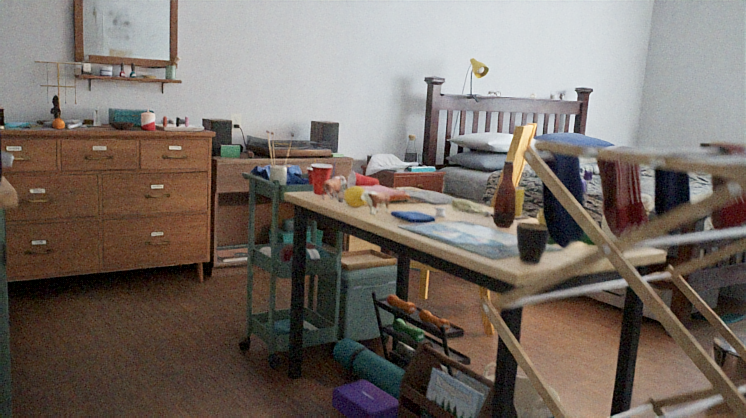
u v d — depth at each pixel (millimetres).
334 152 4471
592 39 6031
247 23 4248
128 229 3604
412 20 4931
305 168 4198
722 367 2498
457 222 2204
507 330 1367
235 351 2975
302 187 2723
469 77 5324
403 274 2950
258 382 2685
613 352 3222
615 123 6416
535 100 5458
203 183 3788
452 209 2470
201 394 2557
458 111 5154
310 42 4511
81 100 3795
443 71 5171
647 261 1944
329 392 2635
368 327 3066
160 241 3711
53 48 3671
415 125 5115
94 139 3441
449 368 2518
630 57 6366
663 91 6378
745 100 5765
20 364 2722
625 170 1439
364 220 2187
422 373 2178
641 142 6596
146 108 3999
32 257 3367
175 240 3757
